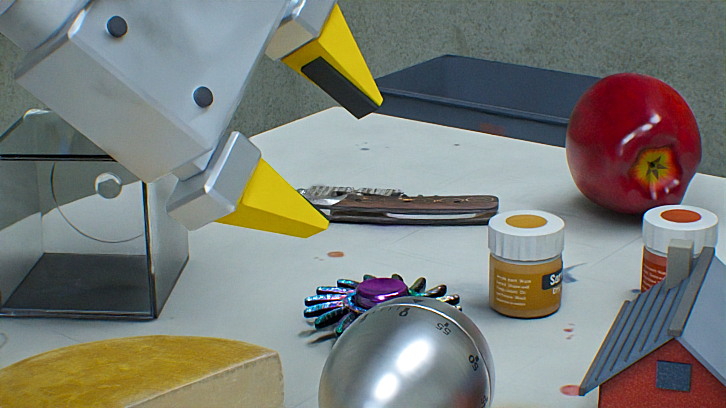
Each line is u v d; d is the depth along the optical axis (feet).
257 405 1.878
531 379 2.009
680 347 1.687
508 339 2.135
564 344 2.115
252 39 1.481
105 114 1.427
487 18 9.389
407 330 1.691
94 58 1.363
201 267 2.422
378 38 9.939
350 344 1.699
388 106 8.763
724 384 1.664
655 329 1.731
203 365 1.842
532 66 9.284
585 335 2.142
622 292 2.292
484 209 2.580
